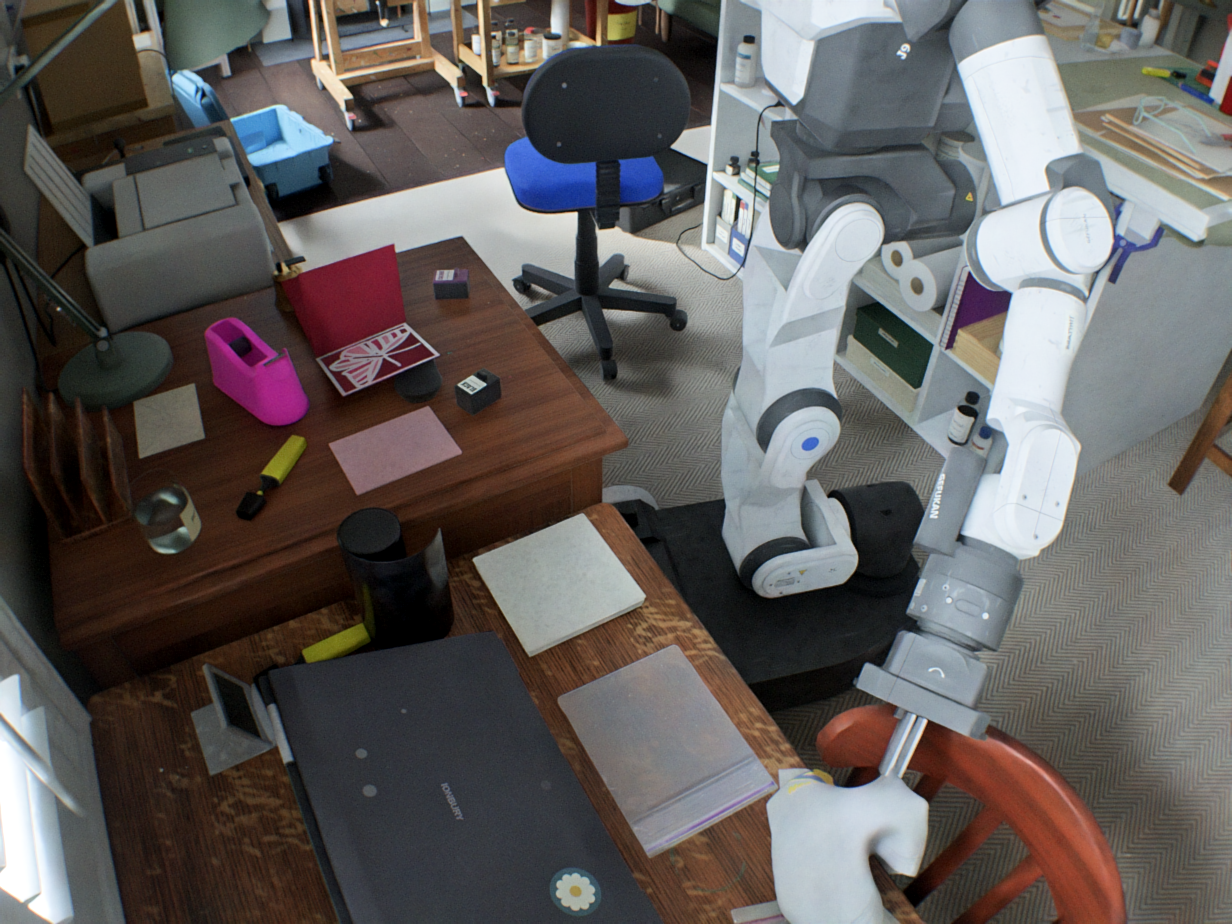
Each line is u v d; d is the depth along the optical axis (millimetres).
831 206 1109
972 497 759
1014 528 718
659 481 2179
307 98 4012
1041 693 1751
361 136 3666
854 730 844
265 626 1052
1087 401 1954
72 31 871
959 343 2075
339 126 3751
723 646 1630
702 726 910
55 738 745
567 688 940
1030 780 791
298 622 988
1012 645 1840
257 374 1065
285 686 802
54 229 1662
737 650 1624
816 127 1015
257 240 1397
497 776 800
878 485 1690
